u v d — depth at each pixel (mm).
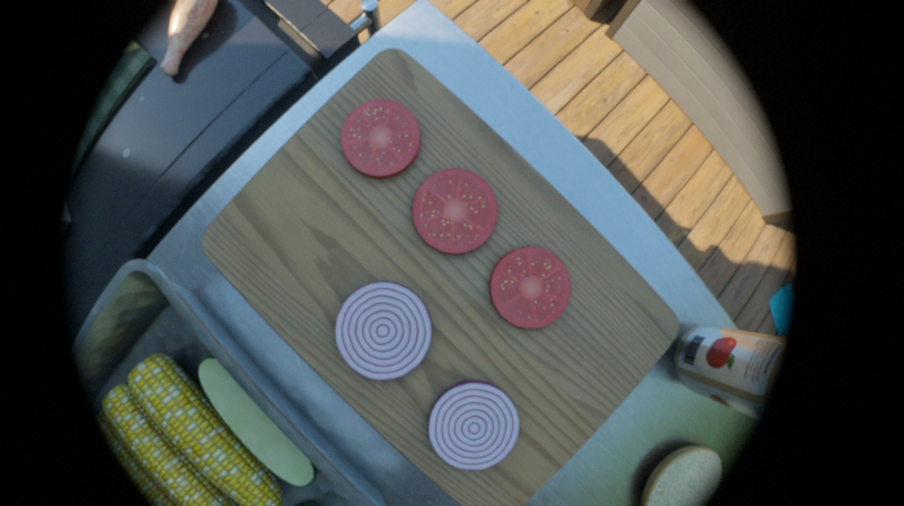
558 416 267
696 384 250
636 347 270
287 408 262
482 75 296
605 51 1234
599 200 292
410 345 261
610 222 292
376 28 397
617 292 271
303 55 342
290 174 274
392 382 268
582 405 268
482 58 297
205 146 322
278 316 270
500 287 264
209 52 326
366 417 267
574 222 273
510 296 264
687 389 286
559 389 268
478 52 297
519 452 266
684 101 1168
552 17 1238
